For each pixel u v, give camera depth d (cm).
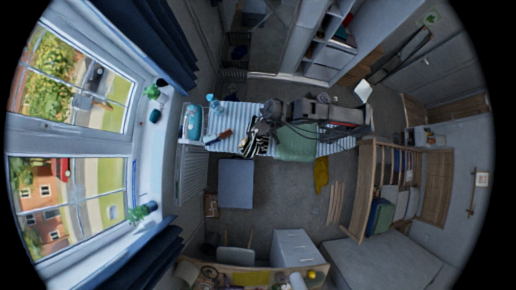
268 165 158.4
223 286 72.9
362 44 82.8
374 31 63.1
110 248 35.8
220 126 73.2
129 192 61.5
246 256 106.3
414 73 101.6
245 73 145.4
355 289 62.3
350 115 29.5
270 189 156.2
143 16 24.9
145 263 36.1
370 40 71.4
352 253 112.0
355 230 118.1
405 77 122.4
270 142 72.3
